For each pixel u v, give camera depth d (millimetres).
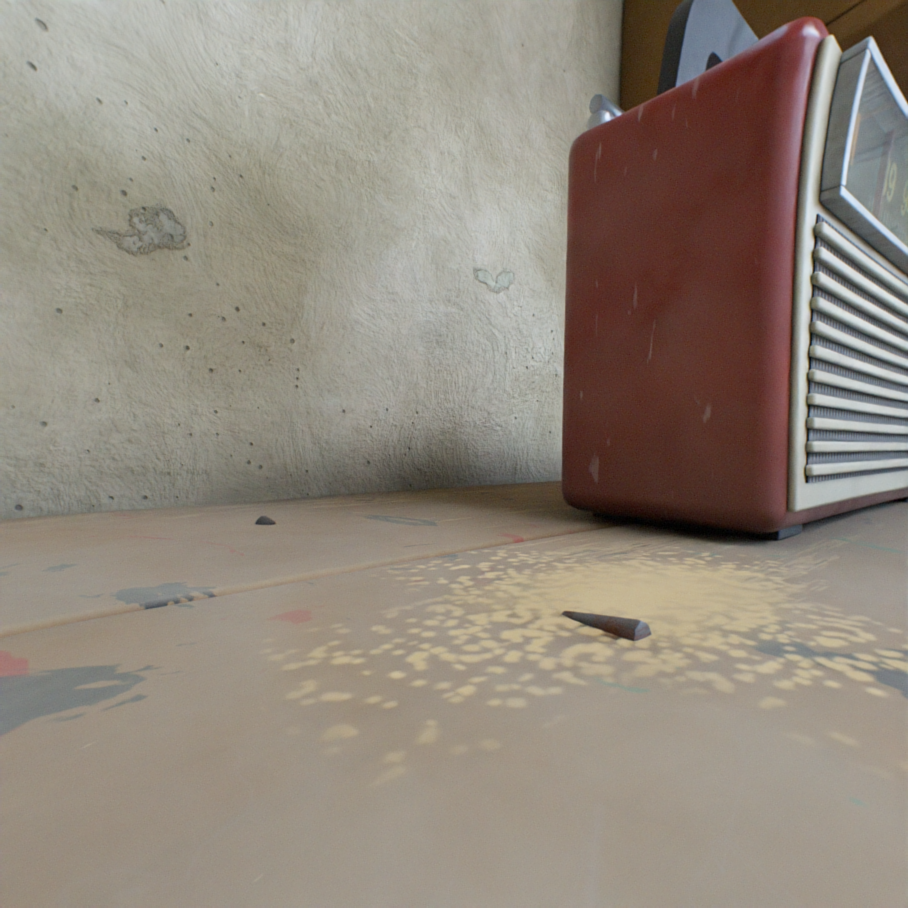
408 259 340
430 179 350
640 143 192
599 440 204
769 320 164
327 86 301
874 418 220
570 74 440
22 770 55
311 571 129
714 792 51
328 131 302
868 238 199
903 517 244
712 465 175
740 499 169
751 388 167
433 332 354
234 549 153
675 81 196
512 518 218
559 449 444
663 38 453
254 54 275
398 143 333
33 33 225
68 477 229
